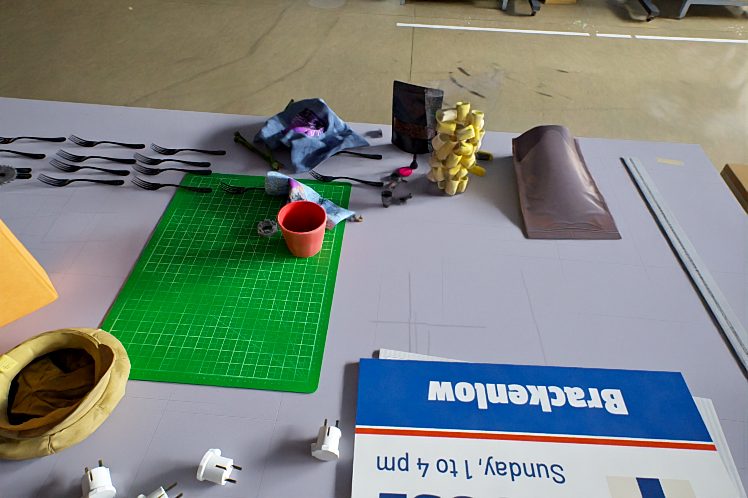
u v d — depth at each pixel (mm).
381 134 1410
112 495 717
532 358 903
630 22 4258
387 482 739
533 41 3955
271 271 1034
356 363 887
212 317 948
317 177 1249
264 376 863
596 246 1111
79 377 827
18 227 1111
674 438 798
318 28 4042
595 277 1046
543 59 3732
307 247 1027
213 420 808
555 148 1244
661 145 1400
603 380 867
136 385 849
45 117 1427
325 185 1238
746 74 3613
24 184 1216
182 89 3293
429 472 751
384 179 1264
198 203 1179
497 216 1174
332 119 1366
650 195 1238
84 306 963
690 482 752
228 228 1122
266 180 1161
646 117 3174
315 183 1243
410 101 1252
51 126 1396
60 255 1055
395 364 879
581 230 1143
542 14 4352
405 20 4199
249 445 781
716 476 759
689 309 992
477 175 1285
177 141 1361
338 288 1008
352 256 1072
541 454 774
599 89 3422
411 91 1232
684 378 883
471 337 932
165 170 1253
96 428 774
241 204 1180
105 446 776
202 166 1279
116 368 819
